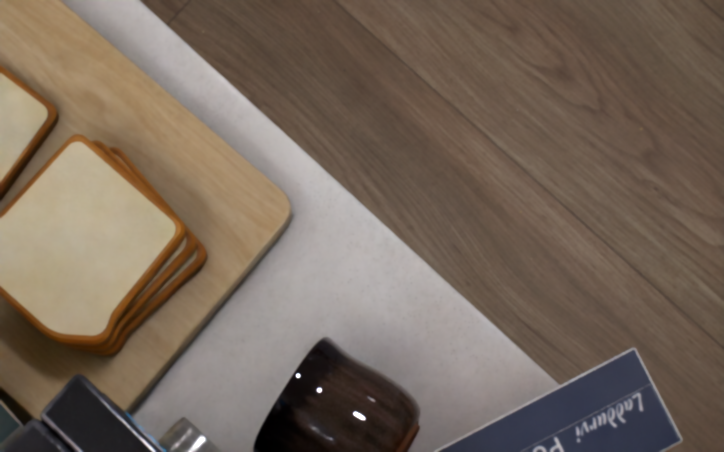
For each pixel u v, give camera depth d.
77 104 1.232
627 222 2.161
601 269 2.149
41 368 1.192
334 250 1.224
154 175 1.220
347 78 2.207
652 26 2.215
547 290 2.144
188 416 1.201
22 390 1.189
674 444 1.042
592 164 2.178
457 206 2.169
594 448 1.042
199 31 2.224
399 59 2.211
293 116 2.198
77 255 1.168
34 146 1.214
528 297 2.143
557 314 2.138
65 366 1.192
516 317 2.138
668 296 2.140
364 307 1.215
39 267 1.167
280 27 2.223
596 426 1.044
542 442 1.043
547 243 2.157
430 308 1.214
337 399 1.117
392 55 2.213
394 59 2.211
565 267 2.150
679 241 2.155
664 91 2.196
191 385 1.206
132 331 1.194
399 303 1.216
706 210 2.162
